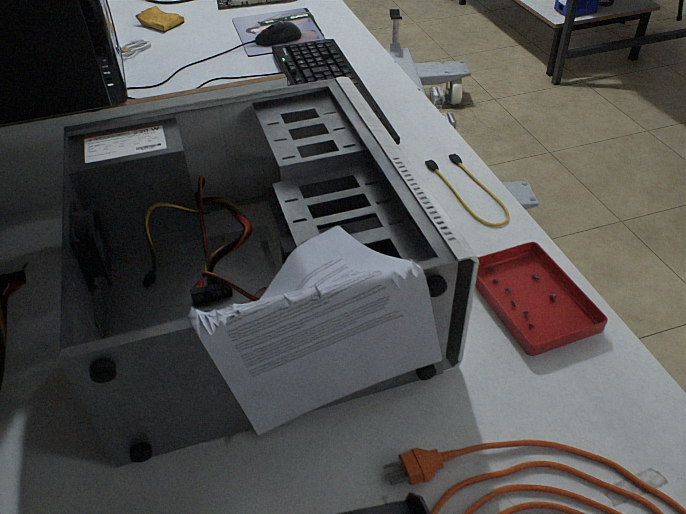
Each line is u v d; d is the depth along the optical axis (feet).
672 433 2.171
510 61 9.905
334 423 2.237
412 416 2.249
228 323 1.827
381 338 2.091
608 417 2.224
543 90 9.187
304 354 2.021
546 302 2.626
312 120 2.738
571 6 8.494
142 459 2.085
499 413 2.249
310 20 4.880
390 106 3.885
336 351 2.065
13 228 3.101
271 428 2.203
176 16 4.898
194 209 2.793
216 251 2.655
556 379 2.350
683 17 10.973
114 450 2.060
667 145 8.039
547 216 7.053
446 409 2.267
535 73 9.585
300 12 5.004
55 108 2.851
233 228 3.043
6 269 2.881
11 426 2.264
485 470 2.089
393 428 2.215
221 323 1.818
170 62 4.425
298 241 2.256
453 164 3.405
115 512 2.017
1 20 2.553
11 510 2.031
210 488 2.068
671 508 1.977
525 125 8.488
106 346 1.766
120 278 2.721
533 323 2.543
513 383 2.342
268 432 2.217
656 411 2.237
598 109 8.746
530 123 8.523
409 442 2.173
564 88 9.215
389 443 2.172
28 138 2.955
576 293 2.616
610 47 9.150
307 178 2.542
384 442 2.176
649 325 5.841
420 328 2.103
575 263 6.480
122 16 5.070
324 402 2.221
